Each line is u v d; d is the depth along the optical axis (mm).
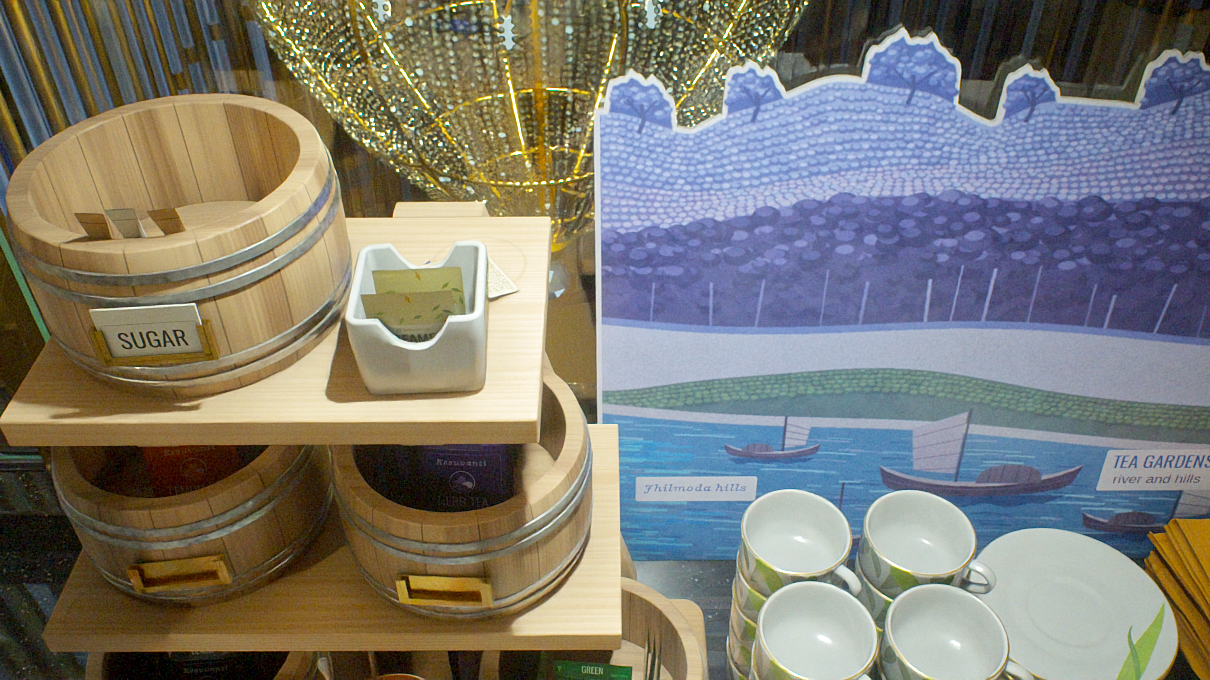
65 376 639
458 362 605
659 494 1037
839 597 794
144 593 730
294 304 618
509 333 667
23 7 2064
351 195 3927
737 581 868
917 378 963
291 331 625
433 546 691
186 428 613
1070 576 962
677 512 1049
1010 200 869
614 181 861
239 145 700
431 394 625
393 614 760
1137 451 1007
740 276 908
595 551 802
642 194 867
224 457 783
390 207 4074
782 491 867
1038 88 819
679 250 895
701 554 1079
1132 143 843
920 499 868
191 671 878
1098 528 1059
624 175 858
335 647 757
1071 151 846
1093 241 889
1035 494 1036
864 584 852
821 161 852
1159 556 1025
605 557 797
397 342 593
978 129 837
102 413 615
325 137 3886
